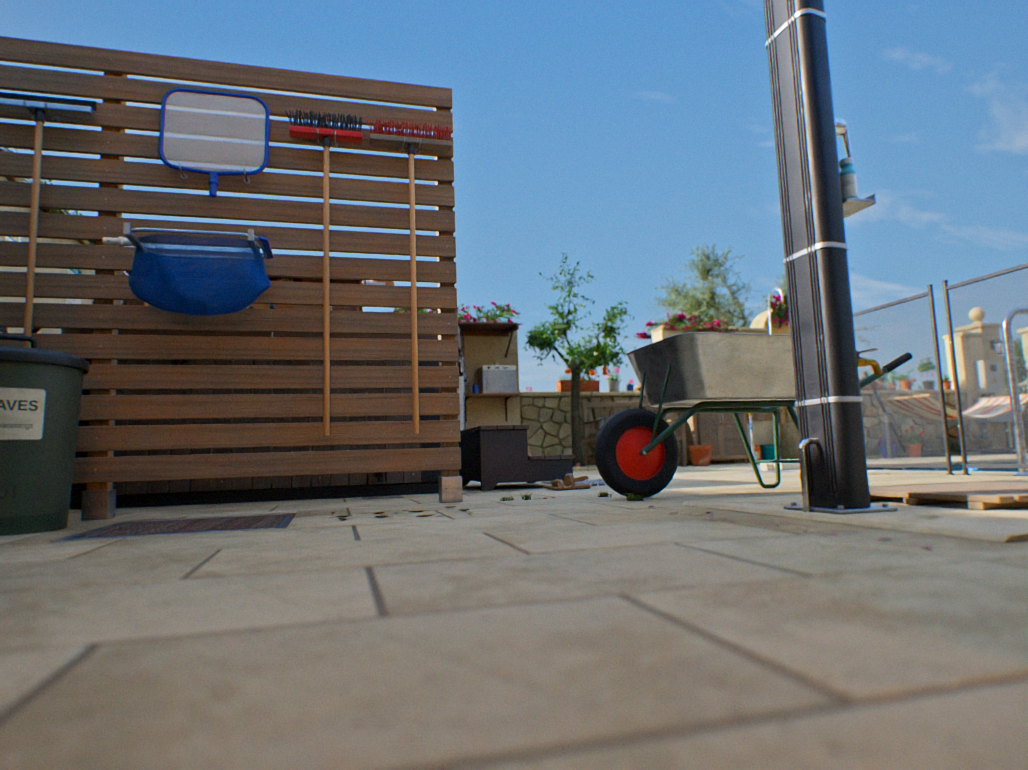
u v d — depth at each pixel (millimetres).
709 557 1145
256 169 2730
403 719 473
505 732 445
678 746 415
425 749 423
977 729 425
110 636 739
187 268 2604
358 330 2806
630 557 1173
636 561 1128
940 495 1772
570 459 3933
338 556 1304
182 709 506
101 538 1814
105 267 2581
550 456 3892
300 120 2776
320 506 2868
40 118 2524
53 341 2504
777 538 1358
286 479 3443
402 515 2241
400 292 2873
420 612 807
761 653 595
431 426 2838
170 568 1217
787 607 763
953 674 525
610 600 831
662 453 2742
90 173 2607
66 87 2621
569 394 8969
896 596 800
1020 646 591
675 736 430
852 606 758
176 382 2598
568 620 738
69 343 2517
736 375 2621
